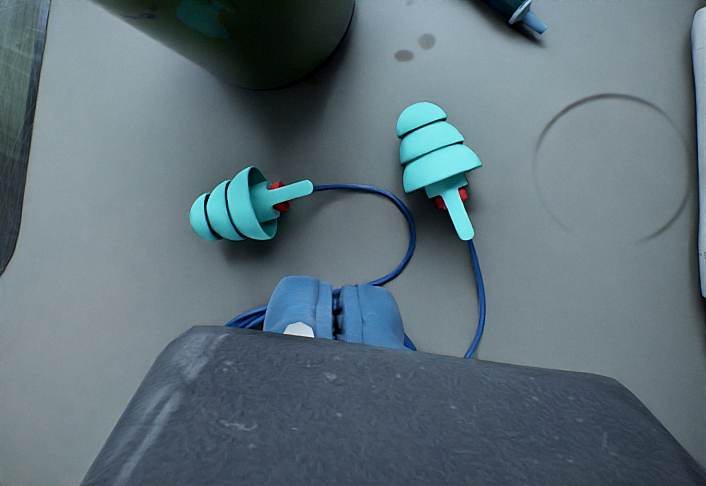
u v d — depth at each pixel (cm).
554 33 21.0
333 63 22.6
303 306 11.0
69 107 24.9
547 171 20.6
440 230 21.2
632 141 20.1
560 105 20.7
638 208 19.9
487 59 21.4
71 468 23.5
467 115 21.4
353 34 22.5
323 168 22.3
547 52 21.0
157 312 23.3
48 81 25.2
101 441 23.3
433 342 20.9
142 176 23.9
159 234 23.5
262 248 22.6
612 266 19.9
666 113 19.9
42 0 25.3
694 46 19.1
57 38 25.3
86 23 25.1
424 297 21.1
